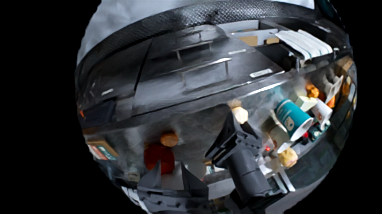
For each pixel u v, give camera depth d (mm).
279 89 348
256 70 394
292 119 322
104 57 891
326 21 1169
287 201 89
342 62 458
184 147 364
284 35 515
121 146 293
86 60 771
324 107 426
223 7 1021
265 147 558
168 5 218
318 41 457
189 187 123
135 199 388
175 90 362
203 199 105
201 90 349
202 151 404
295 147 635
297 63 362
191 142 359
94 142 244
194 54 534
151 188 98
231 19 1103
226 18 1086
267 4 1093
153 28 945
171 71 449
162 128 297
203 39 675
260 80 363
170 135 301
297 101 411
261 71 387
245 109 346
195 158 420
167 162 295
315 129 577
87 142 228
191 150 383
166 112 300
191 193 115
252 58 456
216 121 337
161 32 988
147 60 566
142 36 947
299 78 356
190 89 358
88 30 149
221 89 344
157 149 307
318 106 452
